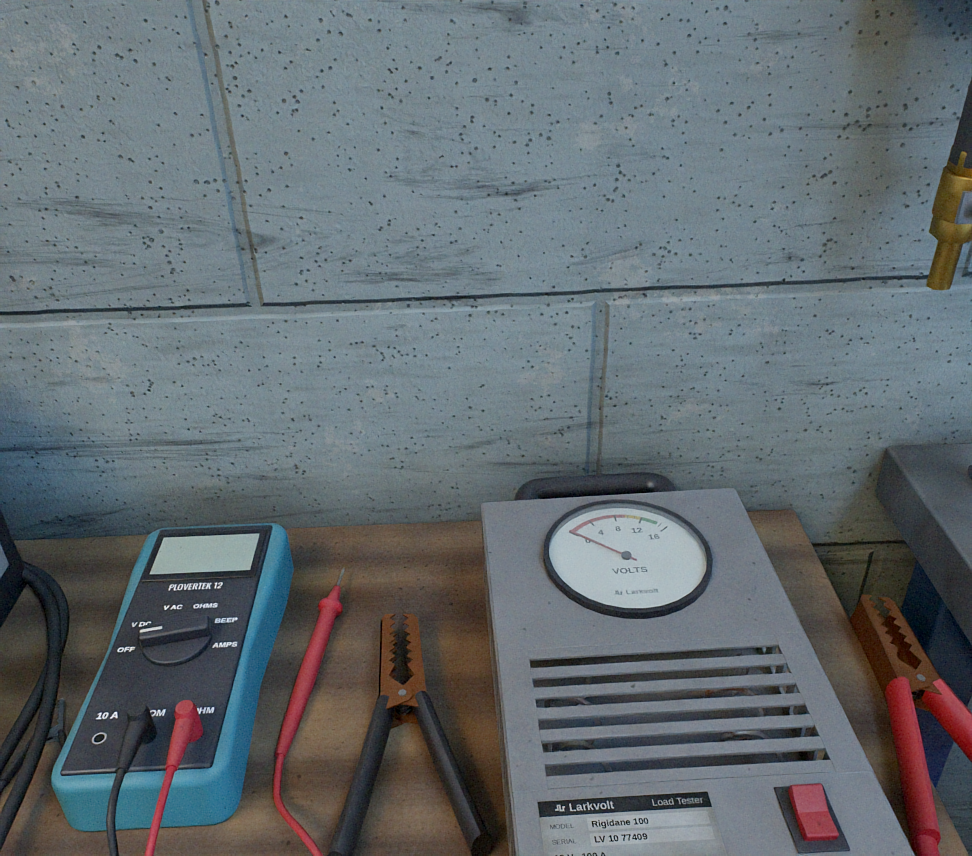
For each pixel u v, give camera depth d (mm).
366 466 604
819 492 621
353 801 434
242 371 562
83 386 566
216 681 470
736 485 617
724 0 451
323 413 580
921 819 419
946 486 562
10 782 474
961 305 544
